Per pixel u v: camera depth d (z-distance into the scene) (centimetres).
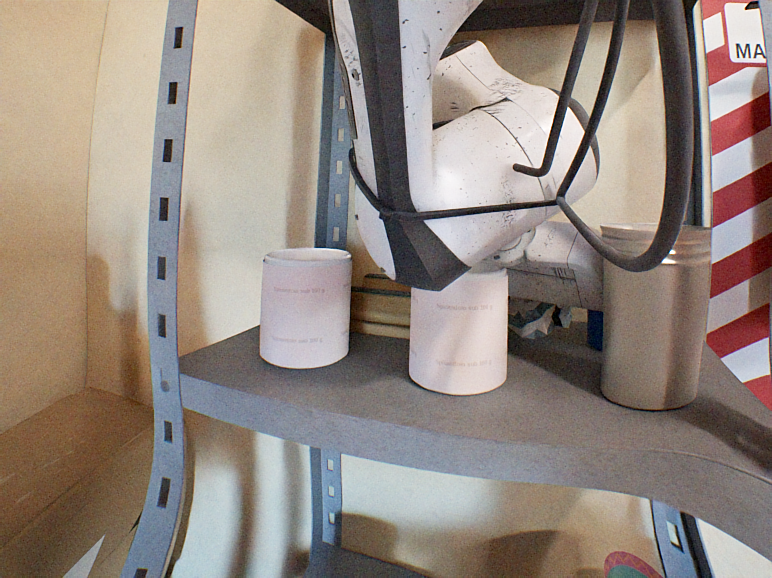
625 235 34.0
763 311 50.8
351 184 68.7
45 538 54.1
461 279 36.3
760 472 24.6
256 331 49.8
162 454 35.9
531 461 27.9
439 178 27.7
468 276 36.3
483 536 57.4
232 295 72.5
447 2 18.0
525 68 63.1
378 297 51.1
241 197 73.8
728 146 54.4
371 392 35.9
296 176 71.4
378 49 18.7
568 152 29.6
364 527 62.3
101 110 85.6
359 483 63.3
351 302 52.0
